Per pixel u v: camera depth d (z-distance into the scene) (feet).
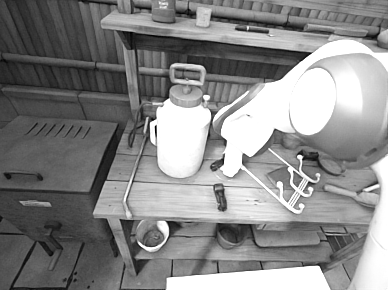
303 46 2.173
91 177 2.542
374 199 2.628
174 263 4.339
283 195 2.568
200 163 2.628
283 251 3.813
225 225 3.914
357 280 0.687
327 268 3.897
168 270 4.236
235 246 3.559
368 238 0.673
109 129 3.225
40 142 2.821
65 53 3.337
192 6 2.872
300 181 2.770
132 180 2.489
